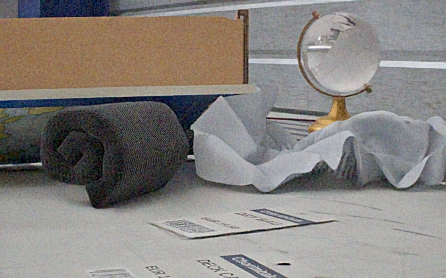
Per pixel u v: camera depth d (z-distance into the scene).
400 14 1.033
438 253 0.350
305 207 0.464
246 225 0.407
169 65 0.715
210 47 0.713
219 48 0.714
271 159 0.569
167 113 0.512
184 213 0.444
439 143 0.547
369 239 0.380
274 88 0.586
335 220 0.425
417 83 1.013
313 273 0.315
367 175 0.534
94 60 0.713
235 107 0.564
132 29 0.711
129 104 0.489
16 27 0.705
